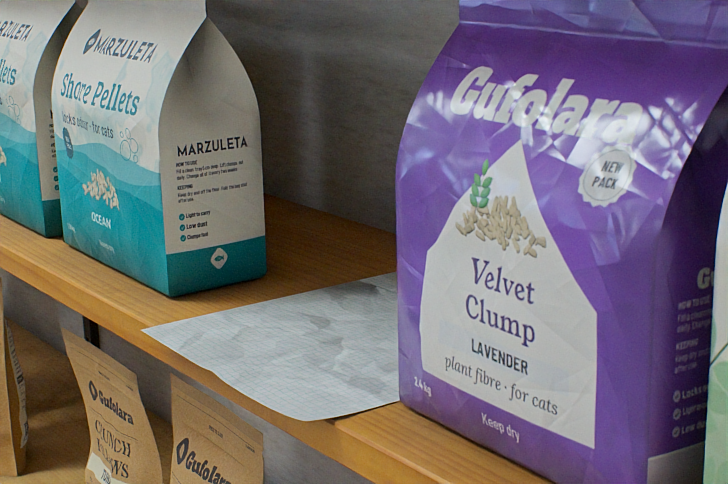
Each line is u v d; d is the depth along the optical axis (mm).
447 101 661
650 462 562
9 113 1126
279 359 802
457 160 640
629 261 545
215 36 916
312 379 767
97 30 1024
